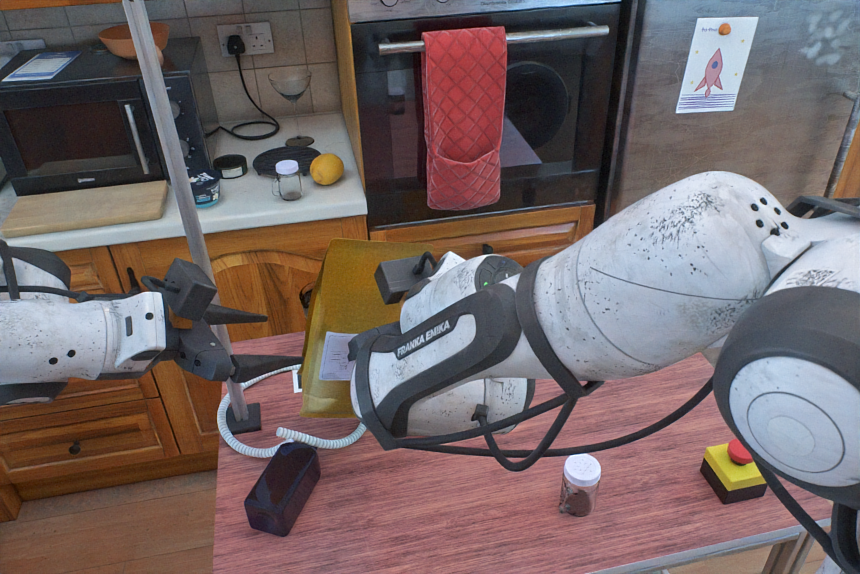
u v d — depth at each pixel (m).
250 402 1.216
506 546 0.961
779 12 1.482
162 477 2.080
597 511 1.005
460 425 0.650
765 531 0.970
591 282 0.445
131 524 1.947
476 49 1.389
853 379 0.283
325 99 2.060
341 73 1.888
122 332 0.725
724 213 0.382
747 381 0.319
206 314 0.883
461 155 1.520
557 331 0.474
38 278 0.764
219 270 1.649
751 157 1.682
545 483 1.050
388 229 1.679
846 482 0.304
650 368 0.464
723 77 1.542
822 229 0.387
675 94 1.543
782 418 0.305
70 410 1.794
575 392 0.497
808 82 1.595
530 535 0.975
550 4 1.447
